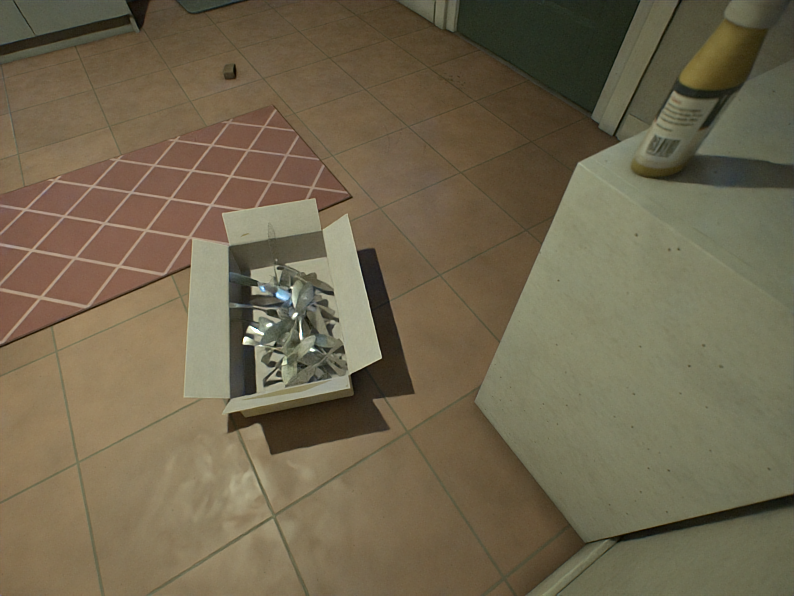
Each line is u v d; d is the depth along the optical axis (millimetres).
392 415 902
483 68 1723
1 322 1049
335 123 1520
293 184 1325
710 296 350
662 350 417
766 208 363
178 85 1694
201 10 2072
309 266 1137
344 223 1032
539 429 714
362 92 1636
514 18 1605
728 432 395
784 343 317
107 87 1695
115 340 1021
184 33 1957
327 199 1282
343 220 1038
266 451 863
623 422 518
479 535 770
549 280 518
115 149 1458
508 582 728
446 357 978
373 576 737
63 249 1187
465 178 1335
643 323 423
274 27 1975
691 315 373
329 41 1884
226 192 1310
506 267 1126
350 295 925
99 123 1551
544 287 532
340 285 955
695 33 1125
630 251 398
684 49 1163
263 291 989
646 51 1233
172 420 904
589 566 666
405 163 1383
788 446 351
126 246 1189
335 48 1845
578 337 519
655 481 516
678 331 392
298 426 892
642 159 379
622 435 530
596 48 1387
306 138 1472
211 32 1958
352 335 877
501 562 745
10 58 1821
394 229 1214
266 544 768
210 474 839
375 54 1807
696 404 411
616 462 567
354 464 846
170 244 1190
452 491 814
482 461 844
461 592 722
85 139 1495
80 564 756
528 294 569
